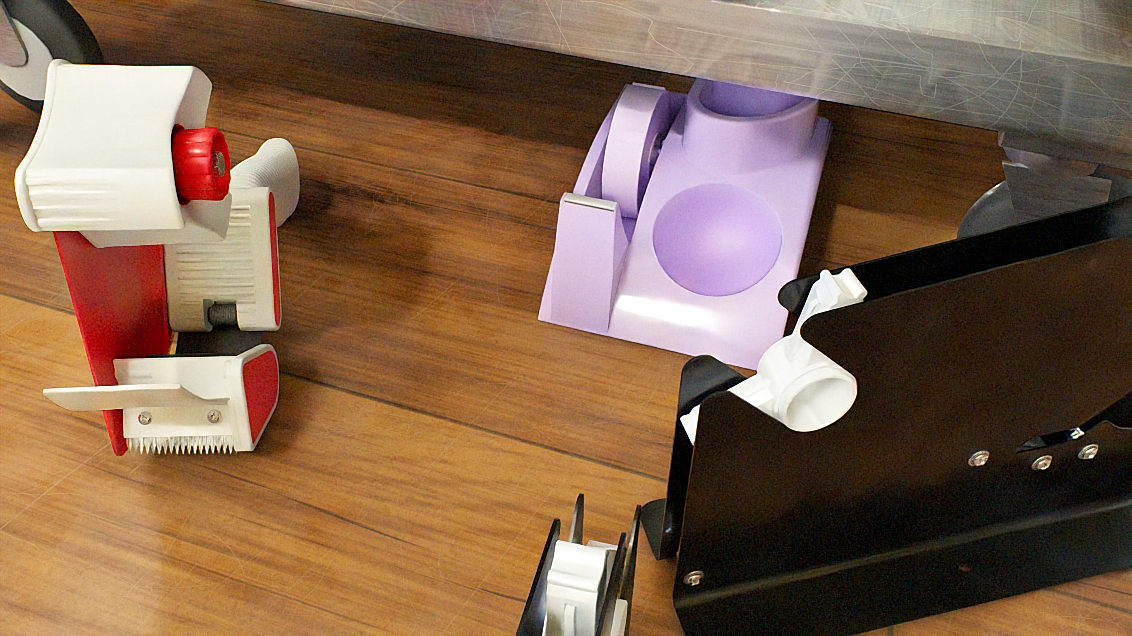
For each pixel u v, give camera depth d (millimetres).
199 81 386
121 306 438
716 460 348
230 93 721
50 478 451
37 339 521
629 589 303
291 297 549
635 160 541
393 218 606
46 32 629
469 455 465
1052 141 437
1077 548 425
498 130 686
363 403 489
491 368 509
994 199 490
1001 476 406
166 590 408
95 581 411
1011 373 360
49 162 352
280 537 428
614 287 517
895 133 689
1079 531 432
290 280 560
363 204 617
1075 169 452
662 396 495
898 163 660
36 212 353
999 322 338
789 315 543
